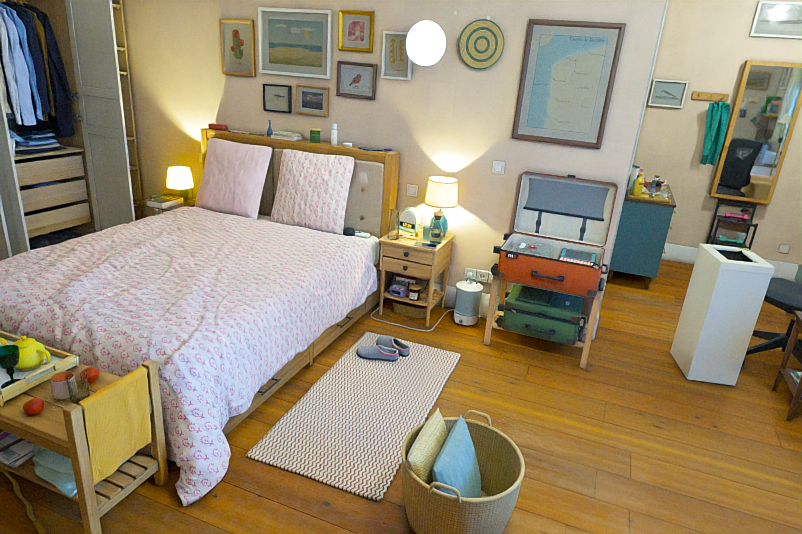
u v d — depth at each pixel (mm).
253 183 4067
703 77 5045
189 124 4547
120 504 2156
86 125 4249
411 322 3855
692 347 3337
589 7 3205
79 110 4239
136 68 4576
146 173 4890
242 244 3428
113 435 1957
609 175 3444
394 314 3959
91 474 1892
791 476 2587
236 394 2427
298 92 4064
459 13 3485
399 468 2458
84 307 2532
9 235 3560
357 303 3561
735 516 2321
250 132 4201
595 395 3131
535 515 2250
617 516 2275
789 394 3288
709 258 3242
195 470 2169
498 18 3408
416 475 2019
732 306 3164
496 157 3676
